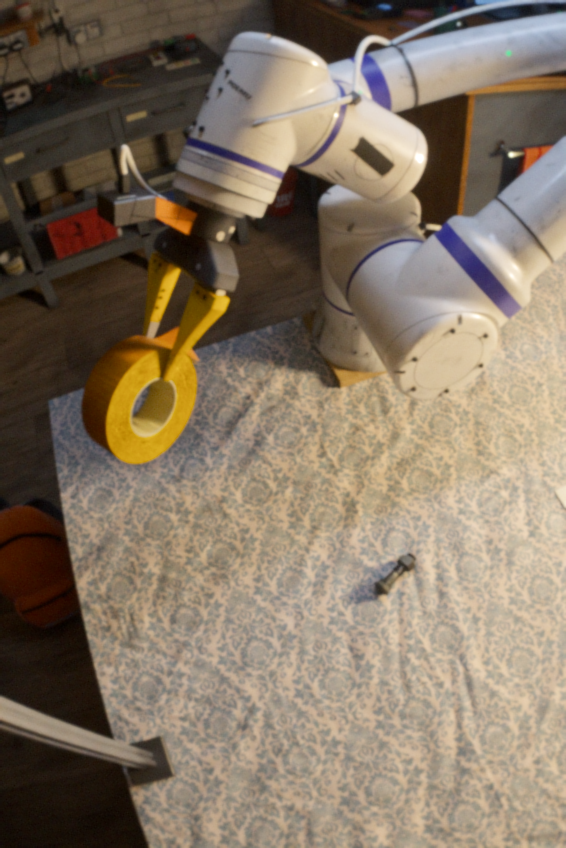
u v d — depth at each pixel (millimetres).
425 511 876
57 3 1921
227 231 544
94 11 2024
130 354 562
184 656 762
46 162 1959
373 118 525
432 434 959
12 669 1523
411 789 632
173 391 622
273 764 665
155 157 2738
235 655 761
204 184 497
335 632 773
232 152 482
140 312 2416
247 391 1040
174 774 650
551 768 623
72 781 1319
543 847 556
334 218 836
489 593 788
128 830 1237
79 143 1959
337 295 940
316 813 621
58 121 1835
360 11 1692
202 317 542
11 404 2161
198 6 2186
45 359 2296
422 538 849
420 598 793
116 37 2167
